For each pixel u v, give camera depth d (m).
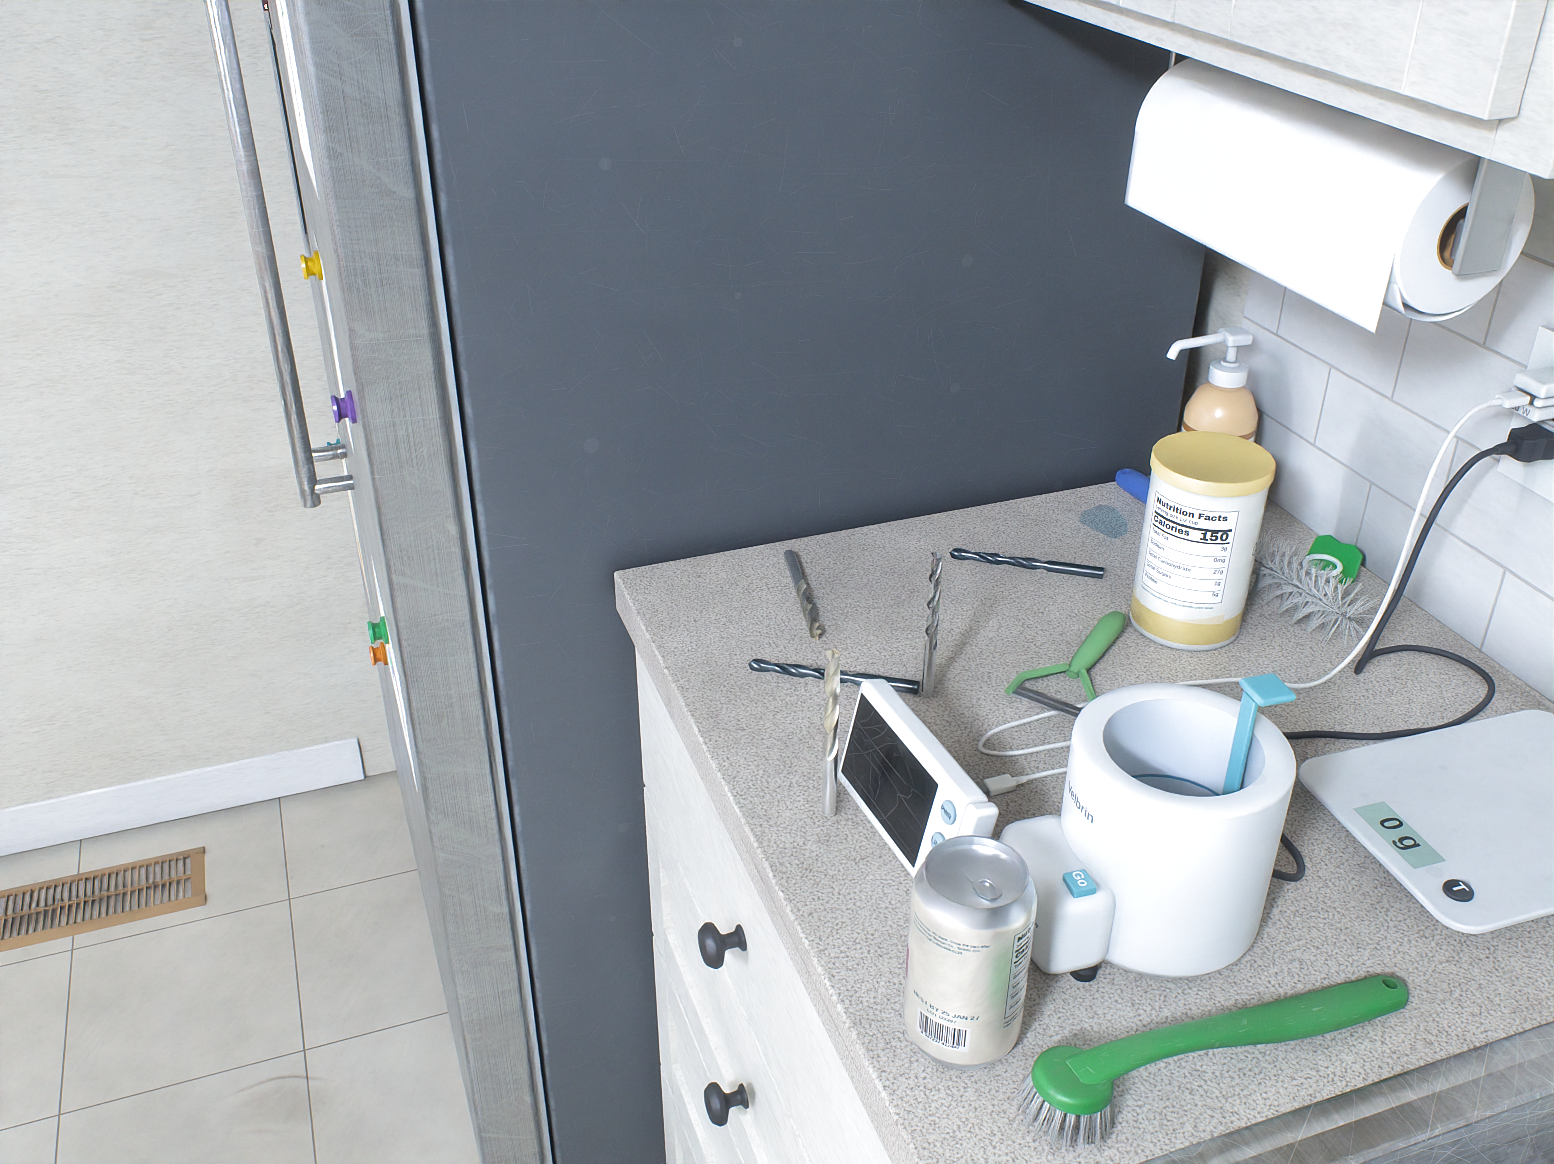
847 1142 0.885
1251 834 0.773
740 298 1.163
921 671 1.106
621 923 1.461
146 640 2.170
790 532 1.294
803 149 1.119
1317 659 1.121
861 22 1.085
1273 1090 0.771
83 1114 1.843
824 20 1.075
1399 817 0.933
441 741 1.275
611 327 1.137
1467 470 1.009
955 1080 0.776
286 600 2.217
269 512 2.137
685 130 1.079
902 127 1.139
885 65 1.109
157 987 2.026
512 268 1.086
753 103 1.087
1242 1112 0.758
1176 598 1.110
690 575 1.228
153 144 1.839
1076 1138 0.744
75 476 2.012
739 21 1.053
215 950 2.087
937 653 1.127
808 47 1.081
